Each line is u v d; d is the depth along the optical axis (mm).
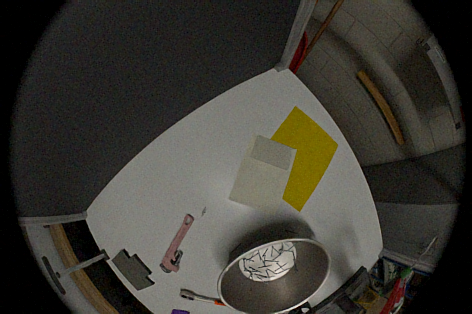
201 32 184
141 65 169
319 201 365
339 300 212
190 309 273
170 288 297
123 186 371
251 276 311
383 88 437
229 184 377
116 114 211
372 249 306
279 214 361
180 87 291
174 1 96
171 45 175
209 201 368
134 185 373
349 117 873
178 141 400
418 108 224
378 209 517
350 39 429
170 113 351
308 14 199
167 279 307
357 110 755
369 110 644
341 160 389
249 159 389
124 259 295
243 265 329
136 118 270
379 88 468
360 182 373
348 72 629
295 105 423
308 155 391
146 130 335
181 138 401
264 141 398
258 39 275
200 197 370
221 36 218
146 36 127
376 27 203
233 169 385
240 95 428
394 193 411
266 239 310
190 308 275
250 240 347
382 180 596
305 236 345
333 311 663
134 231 341
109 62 114
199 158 390
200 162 388
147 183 375
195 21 154
